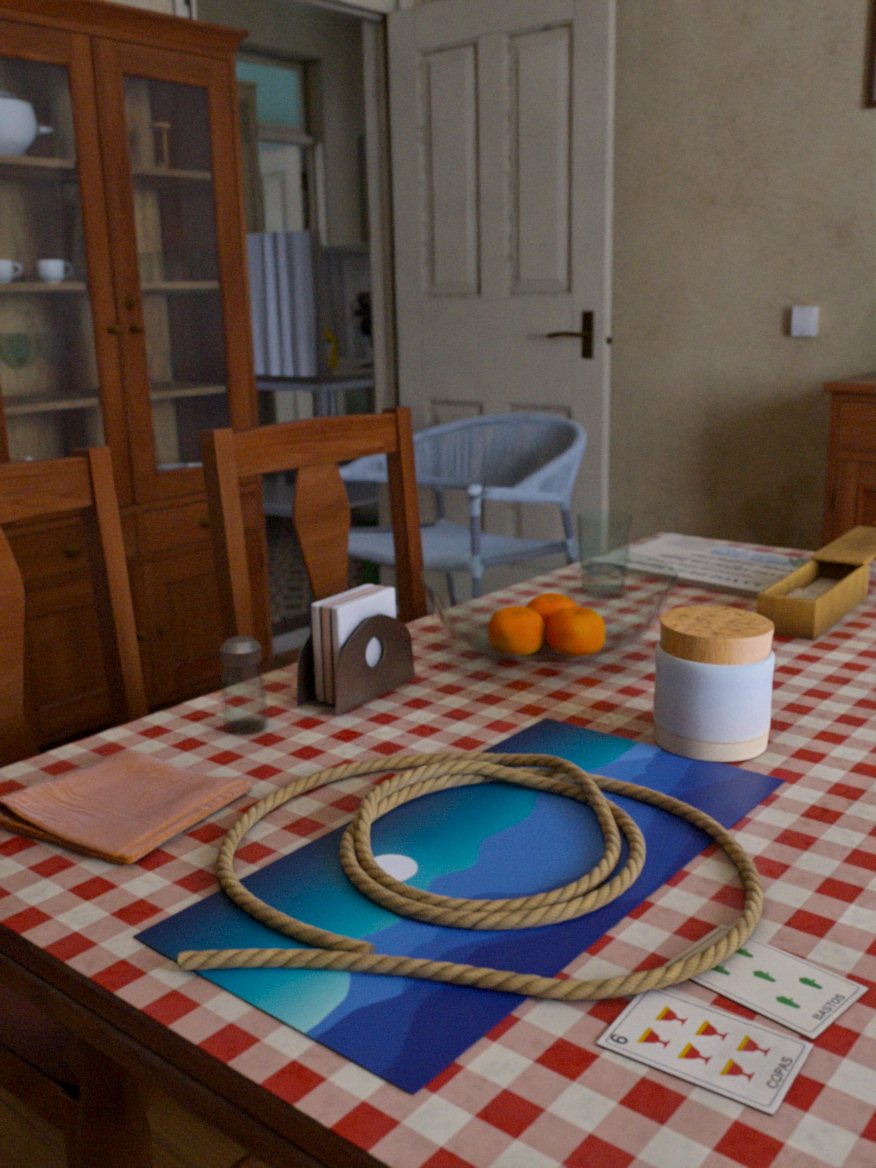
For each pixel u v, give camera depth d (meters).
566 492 2.904
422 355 3.877
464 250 3.677
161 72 2.645
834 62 3.003
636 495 3.671
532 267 3.524
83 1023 0.672
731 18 3.153
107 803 0.866
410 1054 0.581
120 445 2.704
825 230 3.110
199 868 0.780
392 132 3.758
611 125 3.274
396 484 1.944
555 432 3.128
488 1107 0.544
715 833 0.793
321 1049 0.589
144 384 2.732
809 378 3.225
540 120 3.396
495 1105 0.545
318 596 1.832
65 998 0.683
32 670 2.604
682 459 3.538
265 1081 0.566
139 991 0.642
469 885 0.746
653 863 0.769
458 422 3.286
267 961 0.655
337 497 1.844
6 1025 1.106
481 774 0.890
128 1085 0.978
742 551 1.638
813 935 0.682
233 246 2.882
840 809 0.845
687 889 0.737
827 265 3.126
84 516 1.498
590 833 0.813
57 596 2.630
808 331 3.165
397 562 1.982
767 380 3.306
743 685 0.915
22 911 0.730
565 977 0.646
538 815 0.843
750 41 3.132
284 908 0.723
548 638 1.199
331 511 1.837
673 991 0.630
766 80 3.127
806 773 0.909
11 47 2.357
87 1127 0.969
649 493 3.639
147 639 2.849
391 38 3.680
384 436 1.900
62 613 2.654
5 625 1.395
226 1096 0.585
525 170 3.466
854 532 1.549
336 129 6.829
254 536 3.078
